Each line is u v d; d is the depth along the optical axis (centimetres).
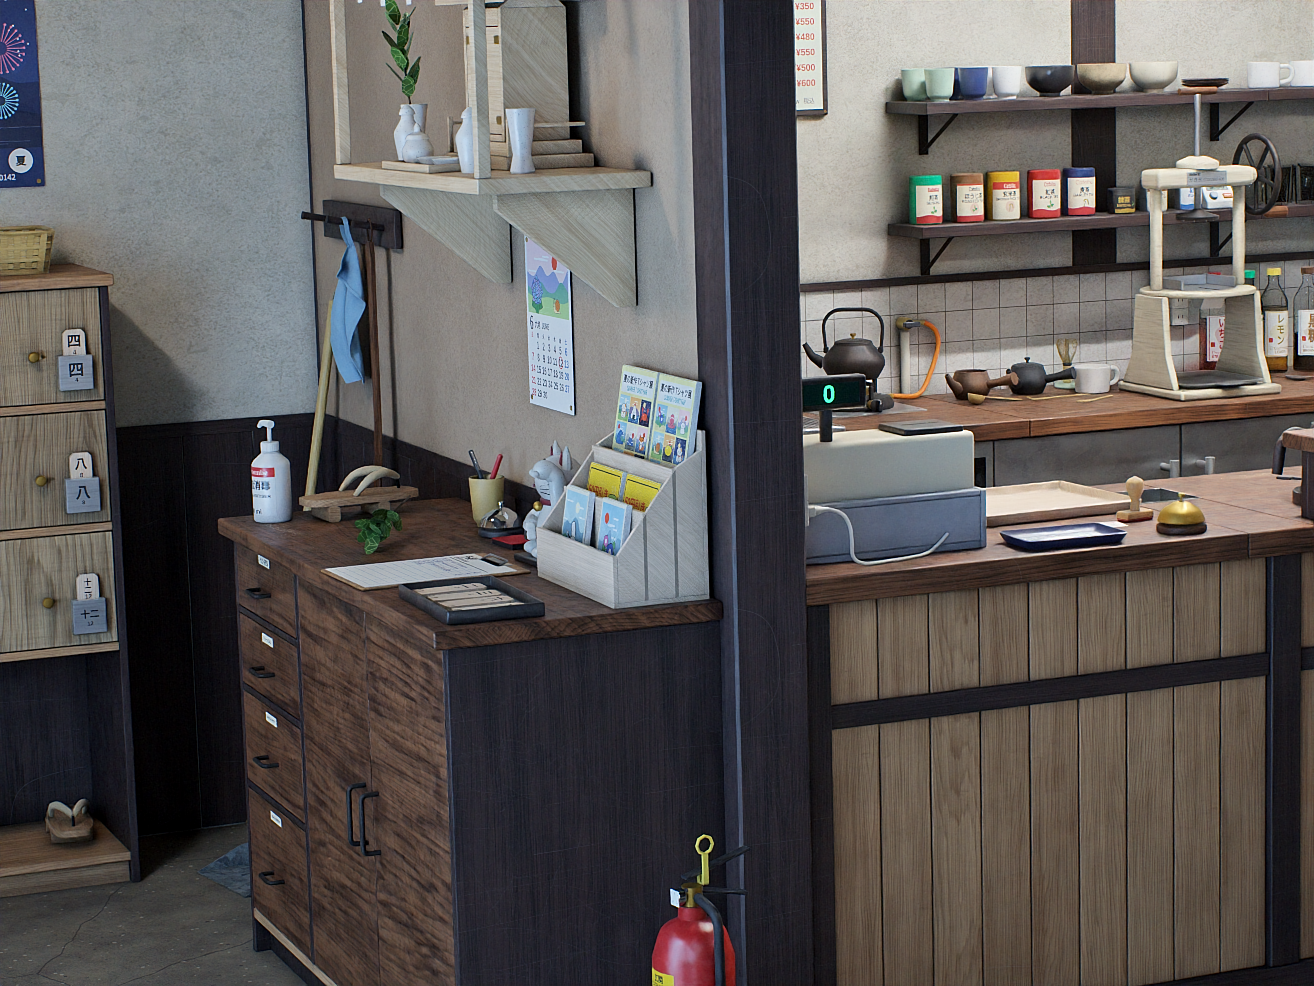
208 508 676.8
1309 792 533.4
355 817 521.3
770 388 477.0
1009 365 750.2
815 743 492.3
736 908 489.0
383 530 540.4
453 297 594.0
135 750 677.4
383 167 531.3
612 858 483.4
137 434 668.3
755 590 480.5
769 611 482.0
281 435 681.2
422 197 552.8
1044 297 751.5
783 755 486.2
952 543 506.5
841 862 498.9
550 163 513.7
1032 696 507.8
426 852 485.9
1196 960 528.7
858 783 498.2
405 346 624.5
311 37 667.5
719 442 479.6
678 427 486.7
